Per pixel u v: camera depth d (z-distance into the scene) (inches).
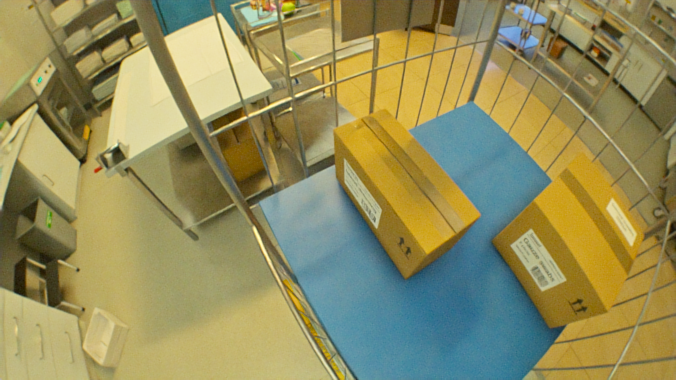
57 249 51.36
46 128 53.80
